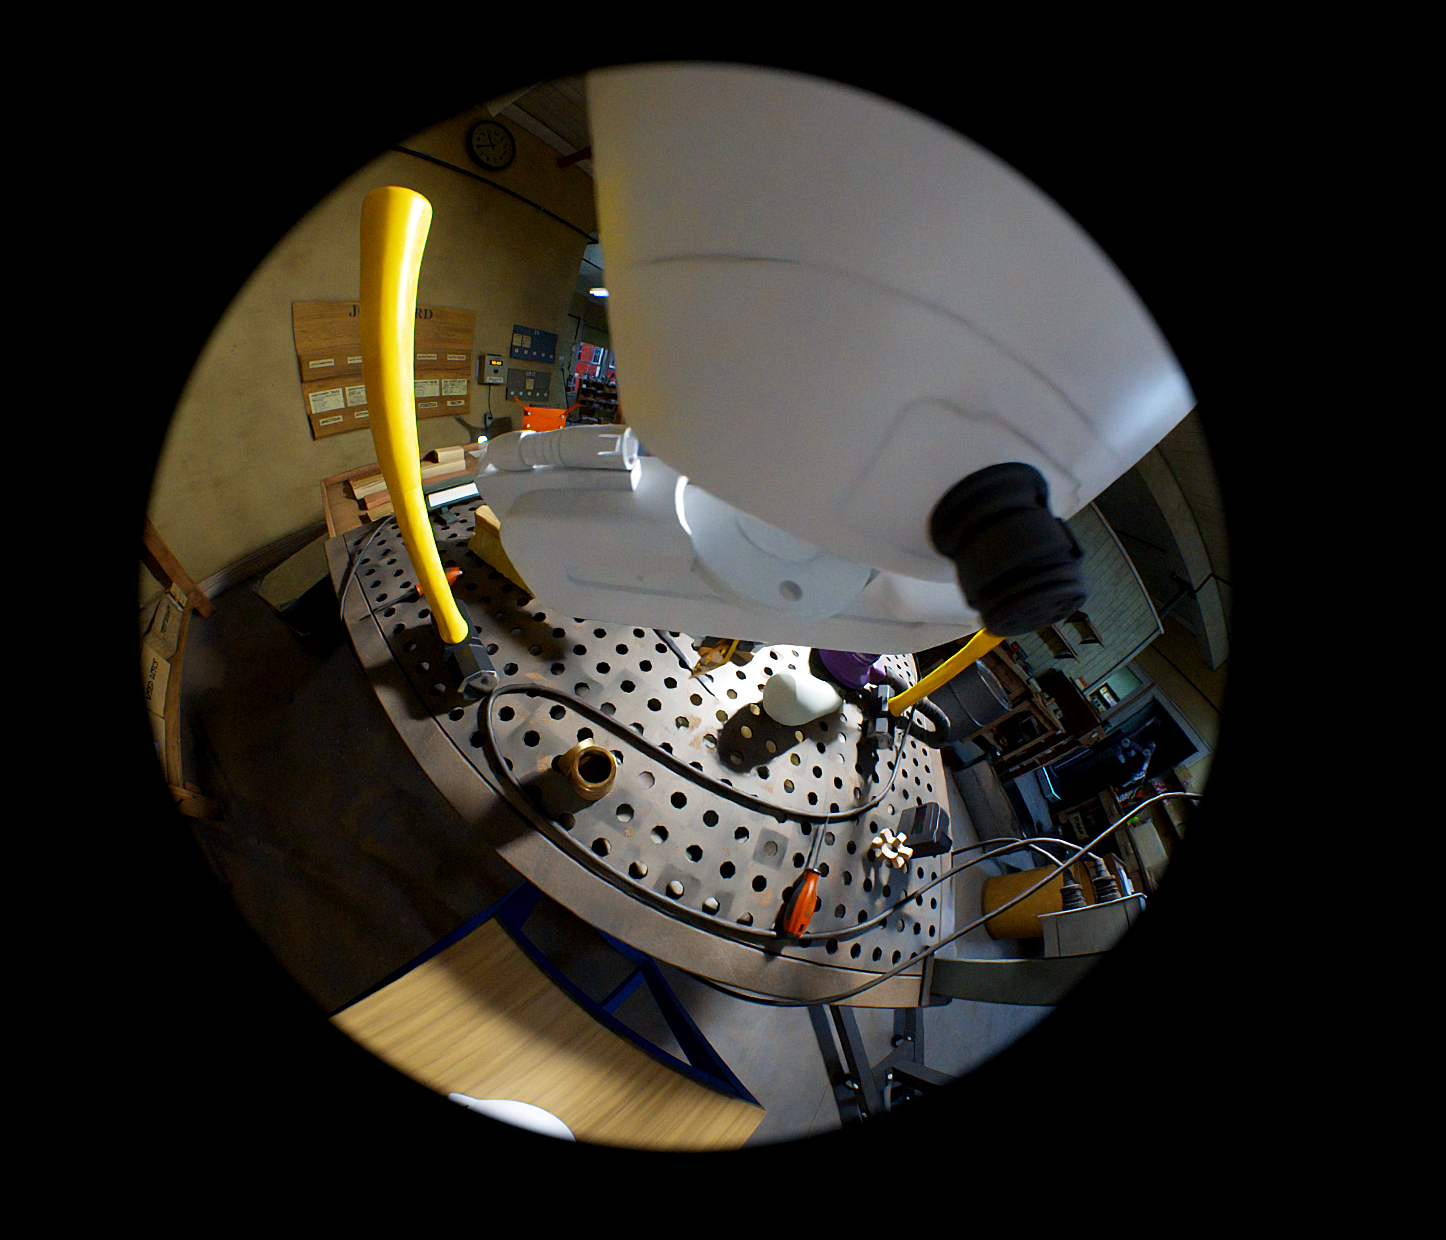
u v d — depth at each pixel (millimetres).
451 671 202
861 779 299
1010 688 1283
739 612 96
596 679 300
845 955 123
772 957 124
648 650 358
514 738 217
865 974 103
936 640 89
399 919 253
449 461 676
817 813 244
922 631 90
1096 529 772
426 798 563
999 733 1670
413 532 130
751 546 71
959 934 77
